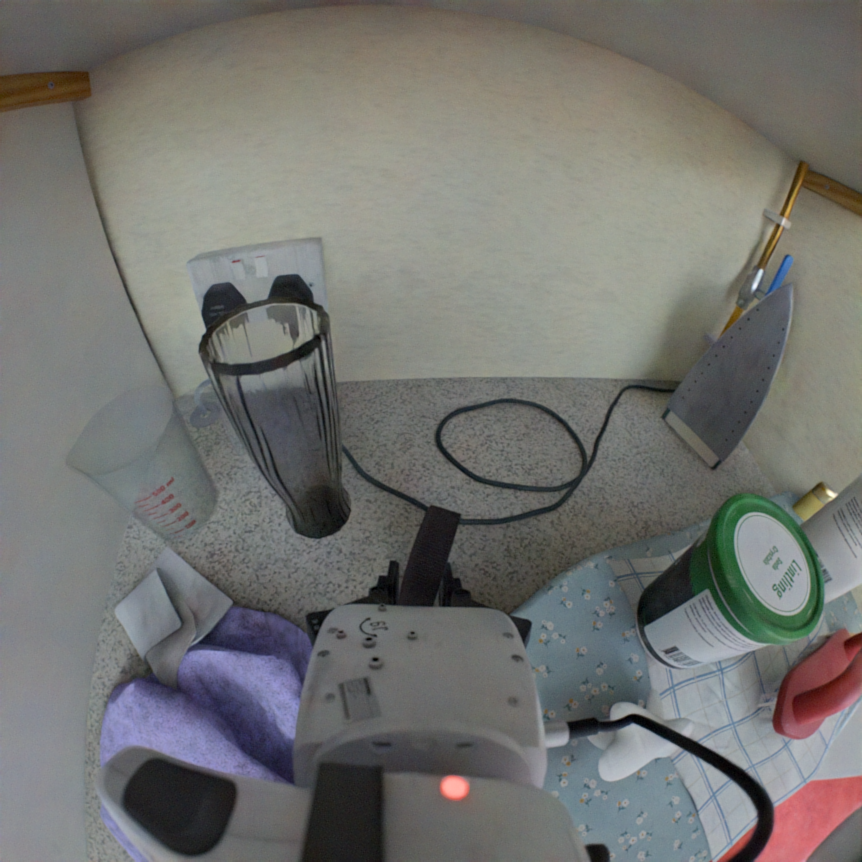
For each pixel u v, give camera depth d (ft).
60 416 0.680
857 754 0.424
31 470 0.562
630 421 1.491
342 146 0.820
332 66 0.622
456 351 1.492
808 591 0.396
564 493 1.205
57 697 0.465
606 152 0.872
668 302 1.371
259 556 0.973
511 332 1.447
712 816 0.375
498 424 1.409
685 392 1.317
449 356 1.509
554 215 1.061
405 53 0.619
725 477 1.304
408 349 1.454
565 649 0.703
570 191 0.990
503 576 0.994
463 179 0.949
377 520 1.093
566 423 1.413
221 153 0.748
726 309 1.405
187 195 0.815
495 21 0.546
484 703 0.334
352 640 0.453
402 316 1.329
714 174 0.880
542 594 0.799
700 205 0.994
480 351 1.507
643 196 0.990
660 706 0.536
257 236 0.989
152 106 0.555
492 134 0.836
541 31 0.564
